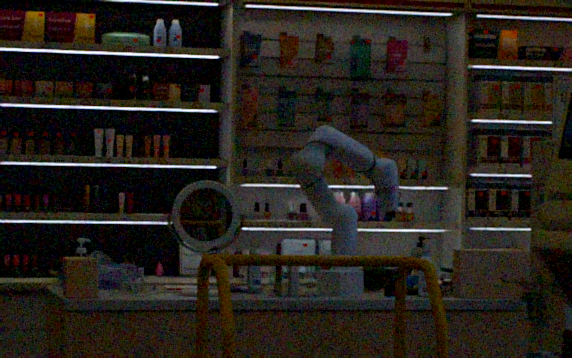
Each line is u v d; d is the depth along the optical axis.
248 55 6.631
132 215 6.431
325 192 5.025
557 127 3.704
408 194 6.939
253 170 6.772
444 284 4.952
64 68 6.576
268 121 6.765
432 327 4.837
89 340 4.588
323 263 3.357
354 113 6.759
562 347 3.392
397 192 4.971
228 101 6.551
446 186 6.750
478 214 6.813
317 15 6.832
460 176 6.758
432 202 6.966
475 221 6.783
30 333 6.136
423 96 6.927
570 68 6.880
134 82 6.451
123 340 4.611
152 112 6.666
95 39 6.606
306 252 6.717
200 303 3.295
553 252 0.999
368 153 4.929
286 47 6.673
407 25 6.930
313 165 4.871
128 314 4.614
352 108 6.801
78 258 4.634
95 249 6.615
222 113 6.667
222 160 6.518
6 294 6.113
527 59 6.858
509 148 6.844
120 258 6.524
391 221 6.851
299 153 4.931
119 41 6.436
